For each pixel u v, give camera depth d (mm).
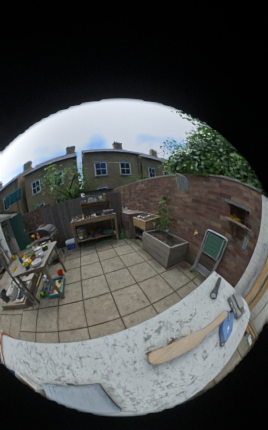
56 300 1358
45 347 164
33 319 969
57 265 2225
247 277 544
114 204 2984
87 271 1963
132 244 2788
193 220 1467
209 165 587
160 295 1351
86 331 967
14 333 582
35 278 1732
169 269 1805
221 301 237
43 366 94
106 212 2574
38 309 1160
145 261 2094
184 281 1490
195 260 1523
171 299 1256
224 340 95
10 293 1082
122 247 2686
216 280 333
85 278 1794
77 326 1018
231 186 453
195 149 508
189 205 1423
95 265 2112
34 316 1022
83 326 1025
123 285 1599
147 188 2374
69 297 1425
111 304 1314
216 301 248
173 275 1651
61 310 1207
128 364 154
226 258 968
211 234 1132
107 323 1070
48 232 1834
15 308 1015
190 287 1357
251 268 469
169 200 1851
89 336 915
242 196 347
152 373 118
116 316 1152
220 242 992
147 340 212
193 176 1013
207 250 1252
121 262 2128
